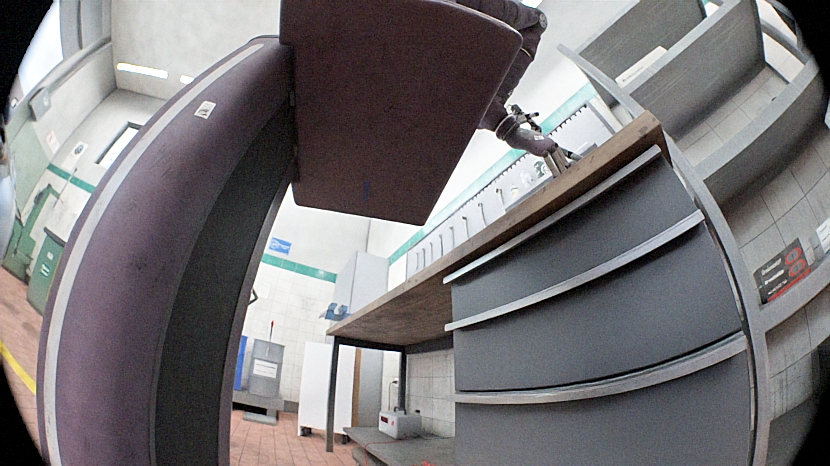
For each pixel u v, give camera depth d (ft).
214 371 0.582
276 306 8.844
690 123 1.671
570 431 0.854
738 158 0.776
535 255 1.477
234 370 0.742
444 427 4.158
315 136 1.168
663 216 0.796
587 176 1.100
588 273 1.038
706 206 0.946
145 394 0.237
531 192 3.820
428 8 0.655
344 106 1.030
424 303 2.882
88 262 0.175
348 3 0.620
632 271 0.897
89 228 0.196
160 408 0.272
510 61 0.825
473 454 1.274
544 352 1.195
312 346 5.957
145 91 7.126
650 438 0.501
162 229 0.357
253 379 6.102
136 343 0.250
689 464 0.263
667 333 0.651
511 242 1.574
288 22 0.644
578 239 1.228
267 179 0.958
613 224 1.048
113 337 0.191
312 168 1.363
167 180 0.367
